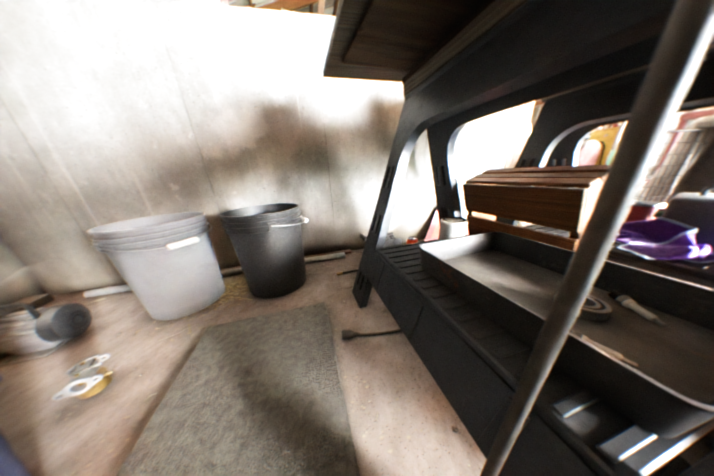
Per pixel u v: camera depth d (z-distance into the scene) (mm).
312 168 1018
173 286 666
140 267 606
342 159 1037
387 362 500
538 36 244
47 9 637
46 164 771
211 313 731
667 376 205
